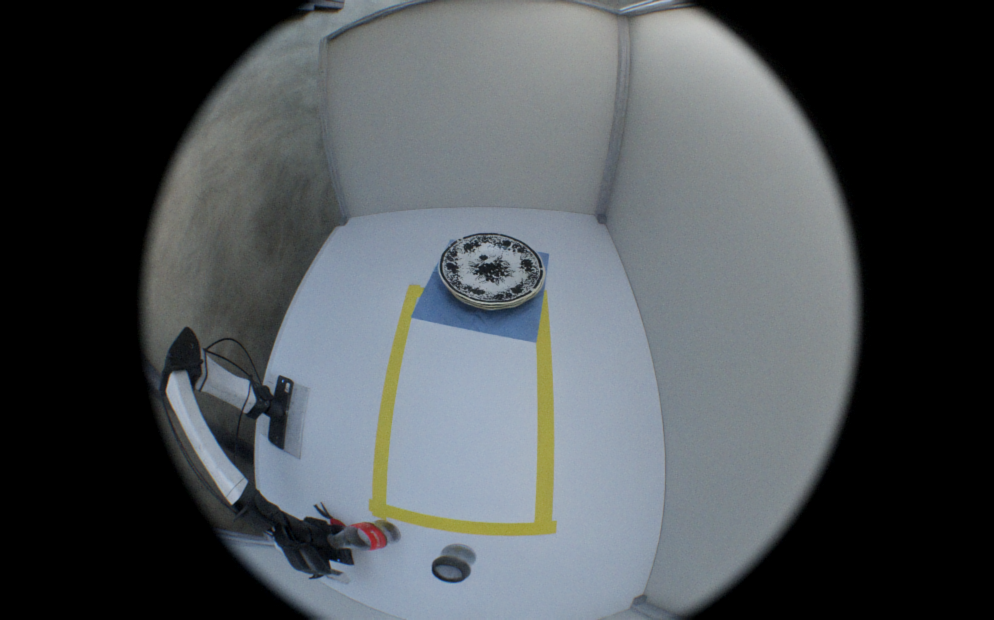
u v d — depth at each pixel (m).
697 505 0.205
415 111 0.576
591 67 0.418
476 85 0.516
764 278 0.180
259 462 0.287
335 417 0.435
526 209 0.883
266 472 0.278
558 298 0.640
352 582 0.142
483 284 0.609
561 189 0.817
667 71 0.218
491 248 0.689
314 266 0.718
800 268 0.091
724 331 0.285
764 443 0.117
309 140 0.802
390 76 0.440
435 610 0.141
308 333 0.558
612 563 0.234
